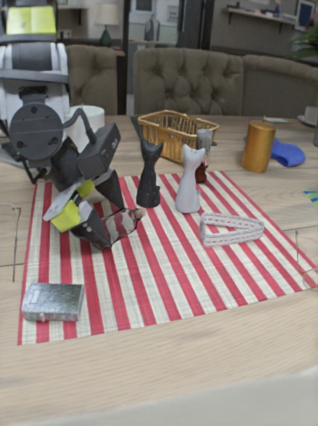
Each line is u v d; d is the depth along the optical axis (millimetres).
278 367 297
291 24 3568
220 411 57
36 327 317
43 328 317
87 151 344
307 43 828
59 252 426
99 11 2808
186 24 3919
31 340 302
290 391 61
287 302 376
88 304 352
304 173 752
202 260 435
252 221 498
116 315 342
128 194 582
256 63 1606
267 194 630
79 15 2982
